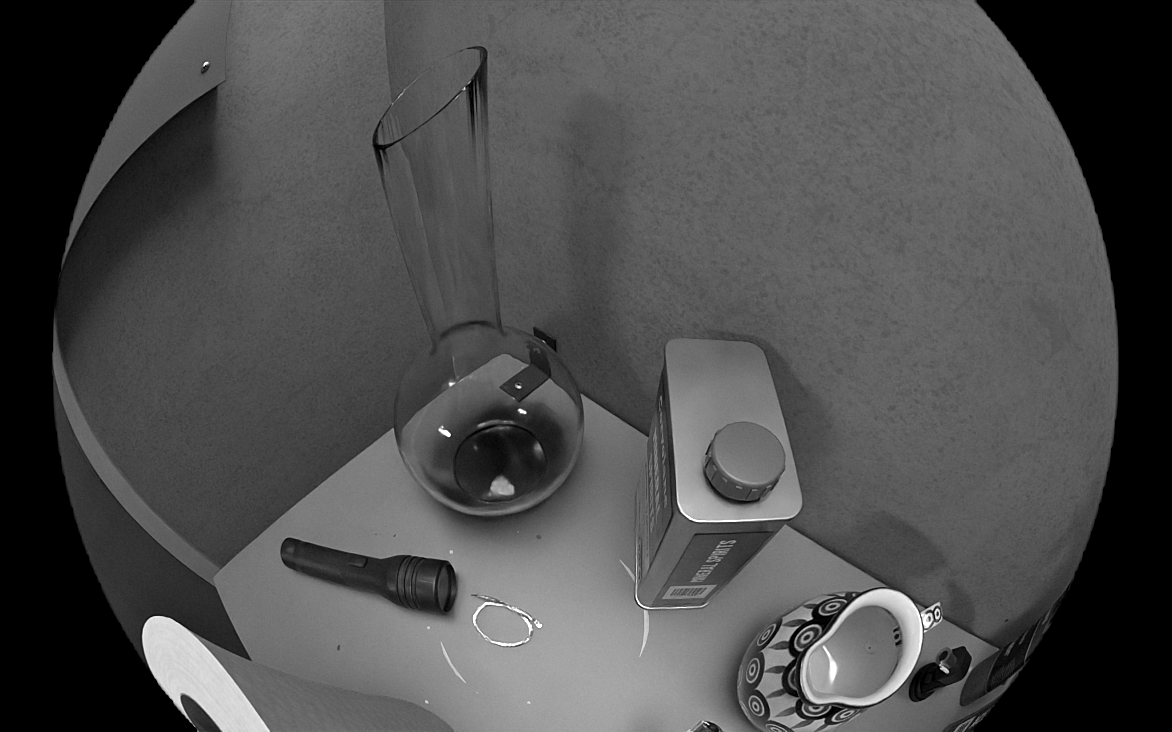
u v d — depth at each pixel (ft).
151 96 0.306
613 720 0.760
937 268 0.527
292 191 1.182
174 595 1.093
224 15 0.360
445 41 0.952
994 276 0.437
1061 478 0.366
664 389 0.808
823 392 0.842
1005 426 0.513
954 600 0.747
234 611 0.810
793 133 0.592
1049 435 0.403
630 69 0.712
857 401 0.787
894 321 0.642
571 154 0.948
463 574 1.035
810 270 0.722
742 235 0.785
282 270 1.302
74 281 0.337
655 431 0.895
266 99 0.888
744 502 0.588
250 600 0.859
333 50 0.971
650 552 0.822
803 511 1.072
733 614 0.949
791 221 0.695
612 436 1.360
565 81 0.824
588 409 1.435
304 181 1.202
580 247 1.115
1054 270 0.304
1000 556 0.575
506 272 1.416
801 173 0.627
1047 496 0.415
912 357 0.644
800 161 0.615
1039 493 0.442
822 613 0.642
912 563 0.845
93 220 0.370
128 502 0.802
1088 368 0.256
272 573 0.948
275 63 0.821
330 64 1.002
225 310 1.155
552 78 0.839
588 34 0.708
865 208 0.578
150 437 0.958
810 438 0.931
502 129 1.040
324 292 1.505
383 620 0.915
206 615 1.334
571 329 1.348
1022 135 0.239
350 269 1.557
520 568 1.056
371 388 1.937
